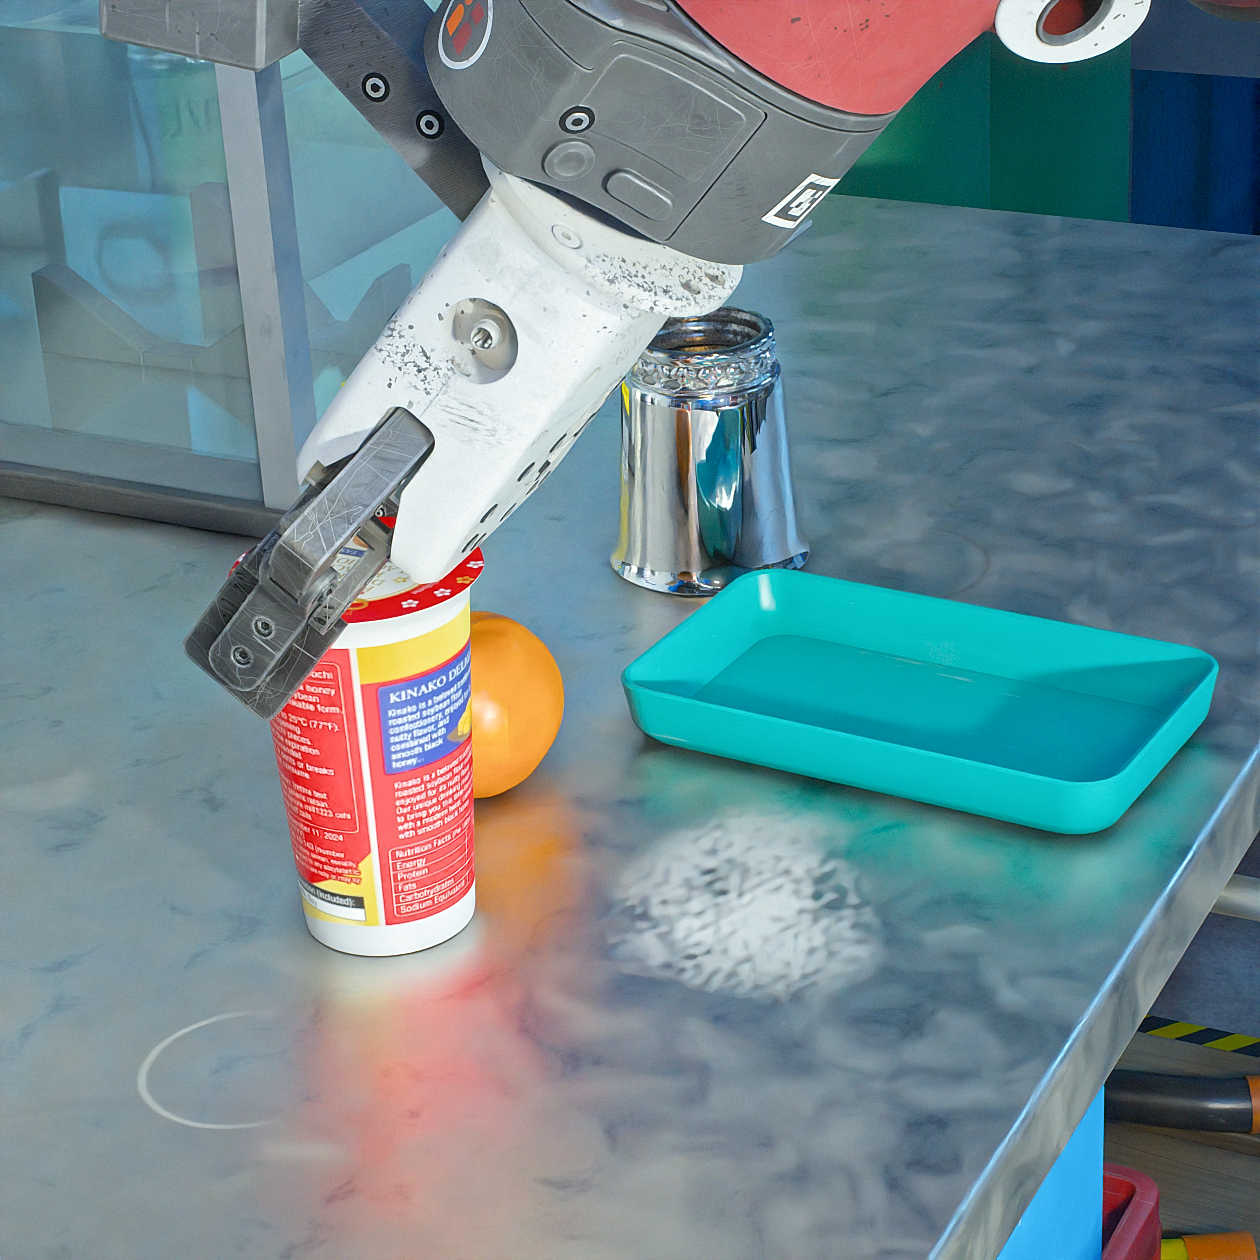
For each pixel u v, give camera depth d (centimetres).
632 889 89.2
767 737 94.2
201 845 93.0
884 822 92.0
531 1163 77.3
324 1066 81.7
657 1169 76.8
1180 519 110.9
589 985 84.7
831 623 102.8
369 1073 81.3
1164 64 236.5
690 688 99.7
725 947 86.1
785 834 91.7
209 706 101.4
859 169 166.0
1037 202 190.9
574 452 119.7
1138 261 136.4
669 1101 79.4
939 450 118.0
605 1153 77.5
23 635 107.2
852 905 87.8
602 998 84.0
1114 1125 145.7
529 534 112.8
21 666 104.9
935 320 131.0
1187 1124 144.1
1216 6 77.4
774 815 92.8
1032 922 86.4
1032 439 118.5
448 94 70.9
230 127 107.0
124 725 100.5
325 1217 75.7
